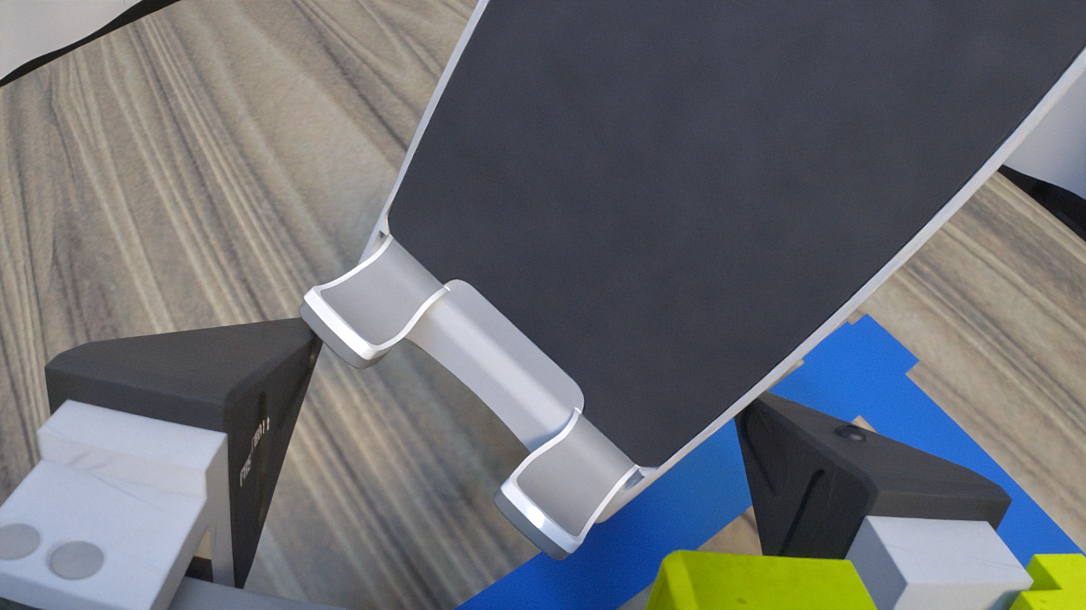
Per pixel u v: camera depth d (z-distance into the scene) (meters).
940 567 0.084
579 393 0.139
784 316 0.104
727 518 0.195
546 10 0.101
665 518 0.196
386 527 0.195
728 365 0.114
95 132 0.312
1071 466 0.199
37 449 0.208
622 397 0.132
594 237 0.116
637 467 0.140
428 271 0.145
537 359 0.140
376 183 0.281
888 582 0.085
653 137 0.102
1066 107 0.254
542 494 0.132
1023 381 0.220
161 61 0.348
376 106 0.312
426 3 0.369
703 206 0.103
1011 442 0.206
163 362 0.090
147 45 0.360
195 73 0.337
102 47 0.364
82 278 0.254
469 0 0.369
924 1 0.074
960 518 0.095
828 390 0.220
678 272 0.111
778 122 0.091
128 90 0.333
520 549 0.192
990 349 0.228
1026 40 0.070
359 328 0.133
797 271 0.099
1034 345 0.229
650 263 0.113
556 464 0.138
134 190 0.284
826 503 0.106
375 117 0.307
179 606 0.067
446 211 0.133
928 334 0.233
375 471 0.206
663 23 0.093
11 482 0.199
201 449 0.080
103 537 0.068
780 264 0.100
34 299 0.248
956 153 0.080
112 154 0.300
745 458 0.138
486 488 0.203
